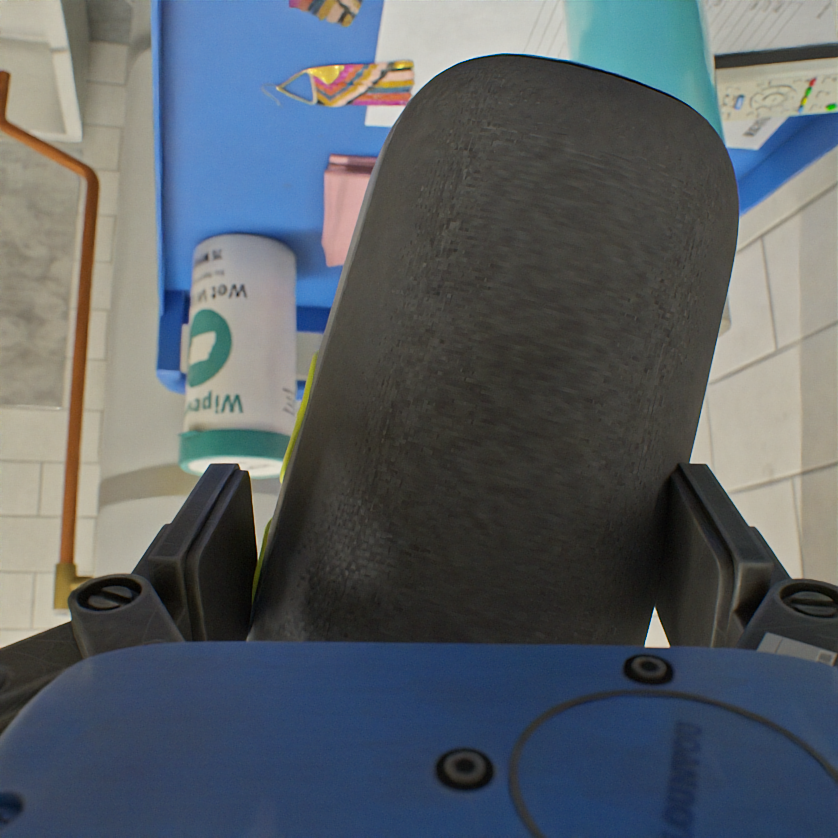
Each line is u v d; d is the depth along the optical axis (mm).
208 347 748
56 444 1578
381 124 607
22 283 1624
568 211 149
